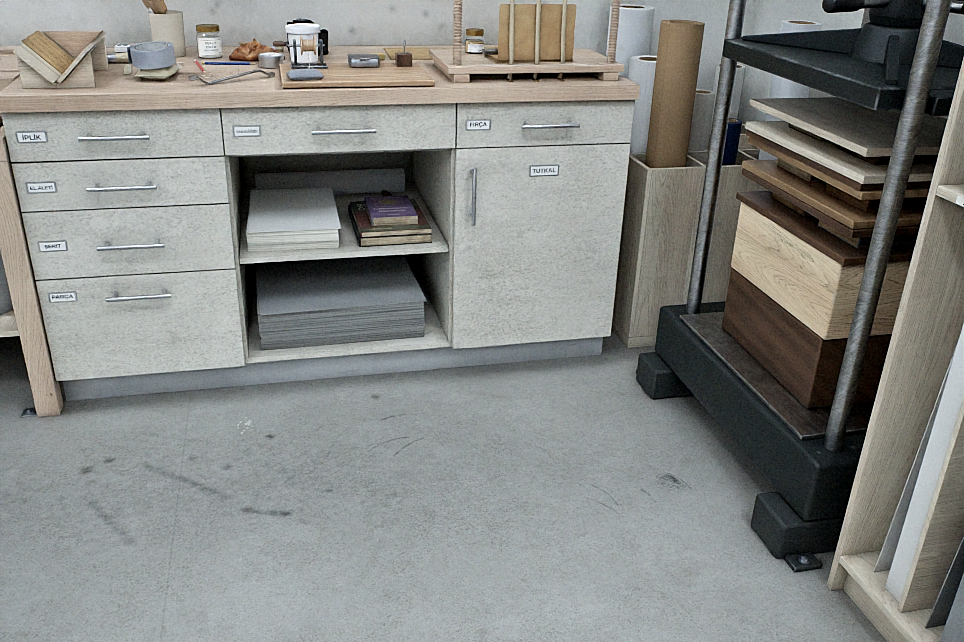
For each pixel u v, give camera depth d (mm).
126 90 2209
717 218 2842
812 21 2900
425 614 1851
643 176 2746
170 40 2628
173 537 2047
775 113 2150
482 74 2544
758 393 2190
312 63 2481
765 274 2260
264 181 2922
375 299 2703
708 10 3192
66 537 2036
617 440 2469
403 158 3150
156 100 2195
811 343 2084
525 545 2058
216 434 2439
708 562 2022
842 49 2070
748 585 1957
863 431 2055
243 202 2915
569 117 2480
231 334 2532
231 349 2552
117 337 2458
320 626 1812
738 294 2414
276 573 1949
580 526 2126
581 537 2089
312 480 2261
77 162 2235
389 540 2060
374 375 2763
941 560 1711
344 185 2982
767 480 2317
